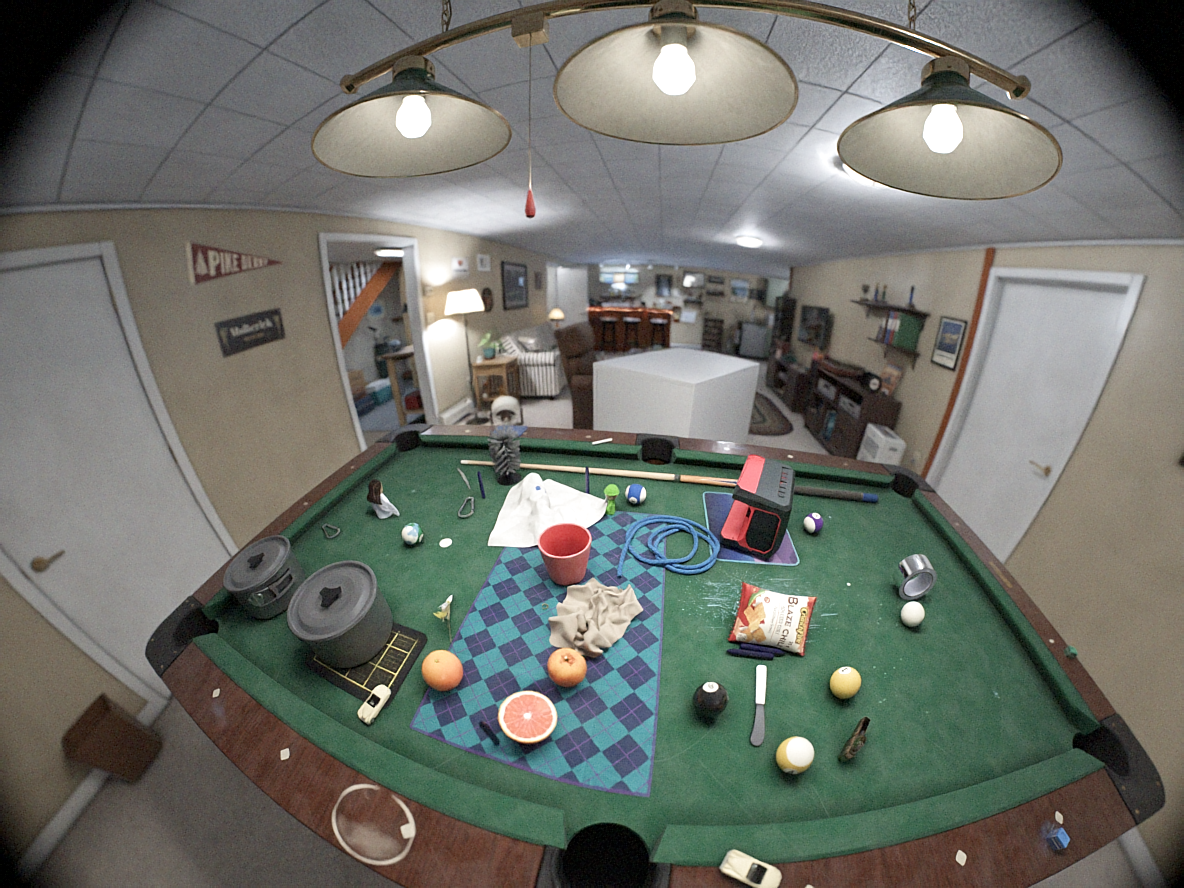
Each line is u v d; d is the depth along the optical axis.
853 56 0.337
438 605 0.637
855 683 0.412
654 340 7.177
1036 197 0.447
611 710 0.469
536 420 3.631
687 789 0.356
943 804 0.218
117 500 0.610
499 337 4.418
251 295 1.114
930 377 1.906
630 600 0.641
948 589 0.597
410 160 0.411
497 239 3.701
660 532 0.843
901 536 0.792
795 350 4.928
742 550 0.776
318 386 1.783
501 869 0.238
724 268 6.786
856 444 2.574
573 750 0.413
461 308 2.813
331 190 1.126
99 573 0.518
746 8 0.159
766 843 0.252
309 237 1.340
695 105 0.317
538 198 2.132
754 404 4.284
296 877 0.435
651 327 7.025
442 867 0.229
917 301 1.909
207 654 0.383
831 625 0.574
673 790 0.357
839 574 0.691
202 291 0.832
